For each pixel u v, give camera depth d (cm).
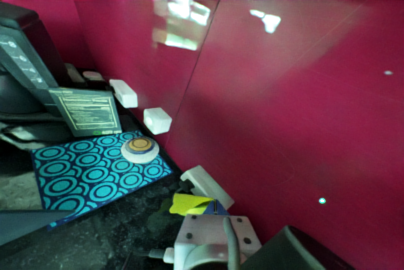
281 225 21.5
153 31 24.5
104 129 42.9
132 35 30.6
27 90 35.1
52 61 31.9
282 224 21.2
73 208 28.2
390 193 11.0
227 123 20.7
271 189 19.9
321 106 11.8
